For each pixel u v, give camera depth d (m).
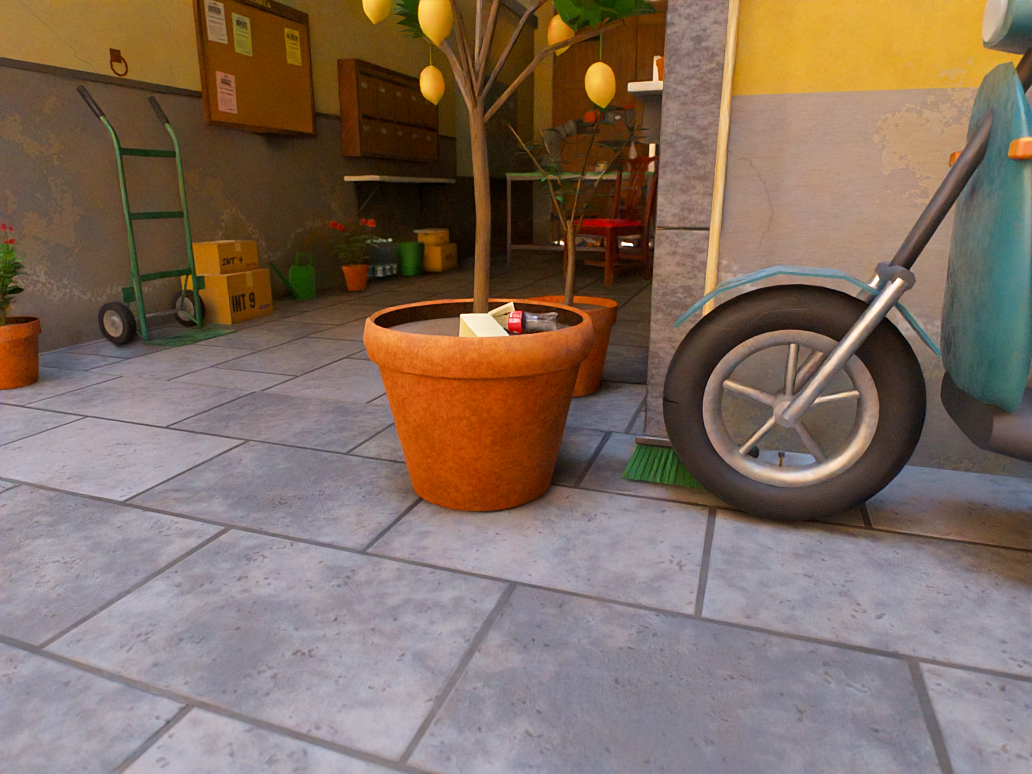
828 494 1.336
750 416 1.813
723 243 1.722
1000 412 1.108
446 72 6.472
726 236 1.715
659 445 1.579
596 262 5.340
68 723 0.870
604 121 6.709
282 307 4.125
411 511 1.469
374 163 5.416
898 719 0.878
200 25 3.590
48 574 1.220
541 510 1.474
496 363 1.273
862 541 1.335
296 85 4.400
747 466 1.393
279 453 1.798
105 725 0.868
